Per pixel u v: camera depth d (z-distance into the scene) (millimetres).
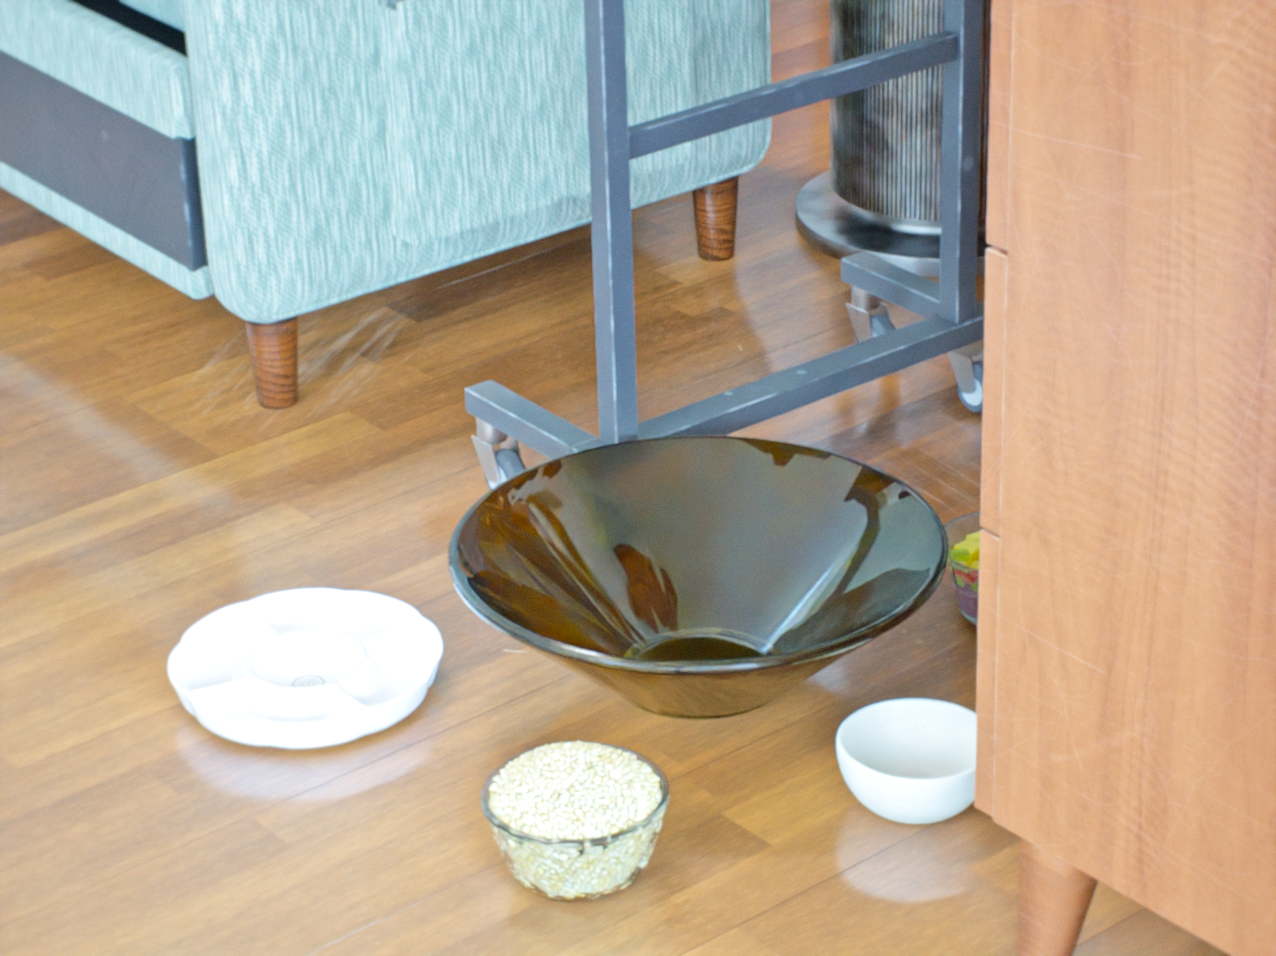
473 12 2982
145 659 2667
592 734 2541
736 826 2416
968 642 2656
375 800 2463
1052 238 1969
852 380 2910
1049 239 1972
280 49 2916
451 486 2938
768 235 3455
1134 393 1956
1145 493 1976
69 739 2556
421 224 3030
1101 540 2021
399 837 2415
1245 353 1874
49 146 3232
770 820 2422
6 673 2653
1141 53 1864
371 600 2685
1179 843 2053
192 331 3267
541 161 3095
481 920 2315
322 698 2559
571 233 3475
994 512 2094
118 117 3089
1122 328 1947
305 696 2557
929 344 2958
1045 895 2198
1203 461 1928
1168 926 2286
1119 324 1948
